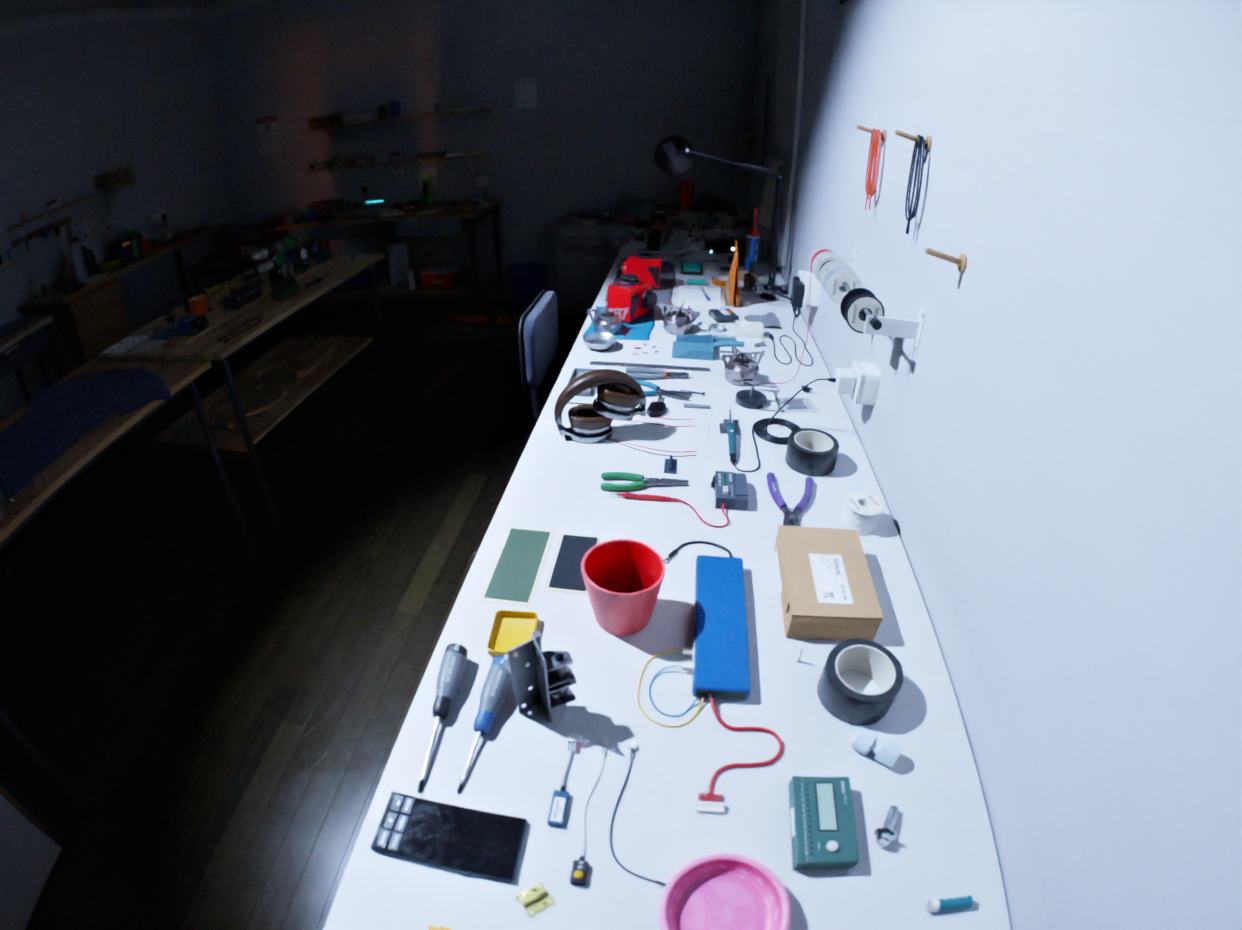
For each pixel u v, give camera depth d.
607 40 3.303
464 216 3.457
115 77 2.541
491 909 0.469
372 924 0.440
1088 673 0.419
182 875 0.950
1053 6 0.420
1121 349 0.414
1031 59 0.497
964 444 0.744
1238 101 0.207
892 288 1.055
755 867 0.485
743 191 3.734
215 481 2.336
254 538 2.027
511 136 3.709
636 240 2.811
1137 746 0.326
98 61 2.338
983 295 0.692
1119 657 0.380
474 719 0.664
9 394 2.286
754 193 3.374
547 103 3.566
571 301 3.712
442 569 1.935
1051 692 0.472
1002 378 0.644
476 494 2.297
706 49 3.264
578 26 3.269
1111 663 0.389
